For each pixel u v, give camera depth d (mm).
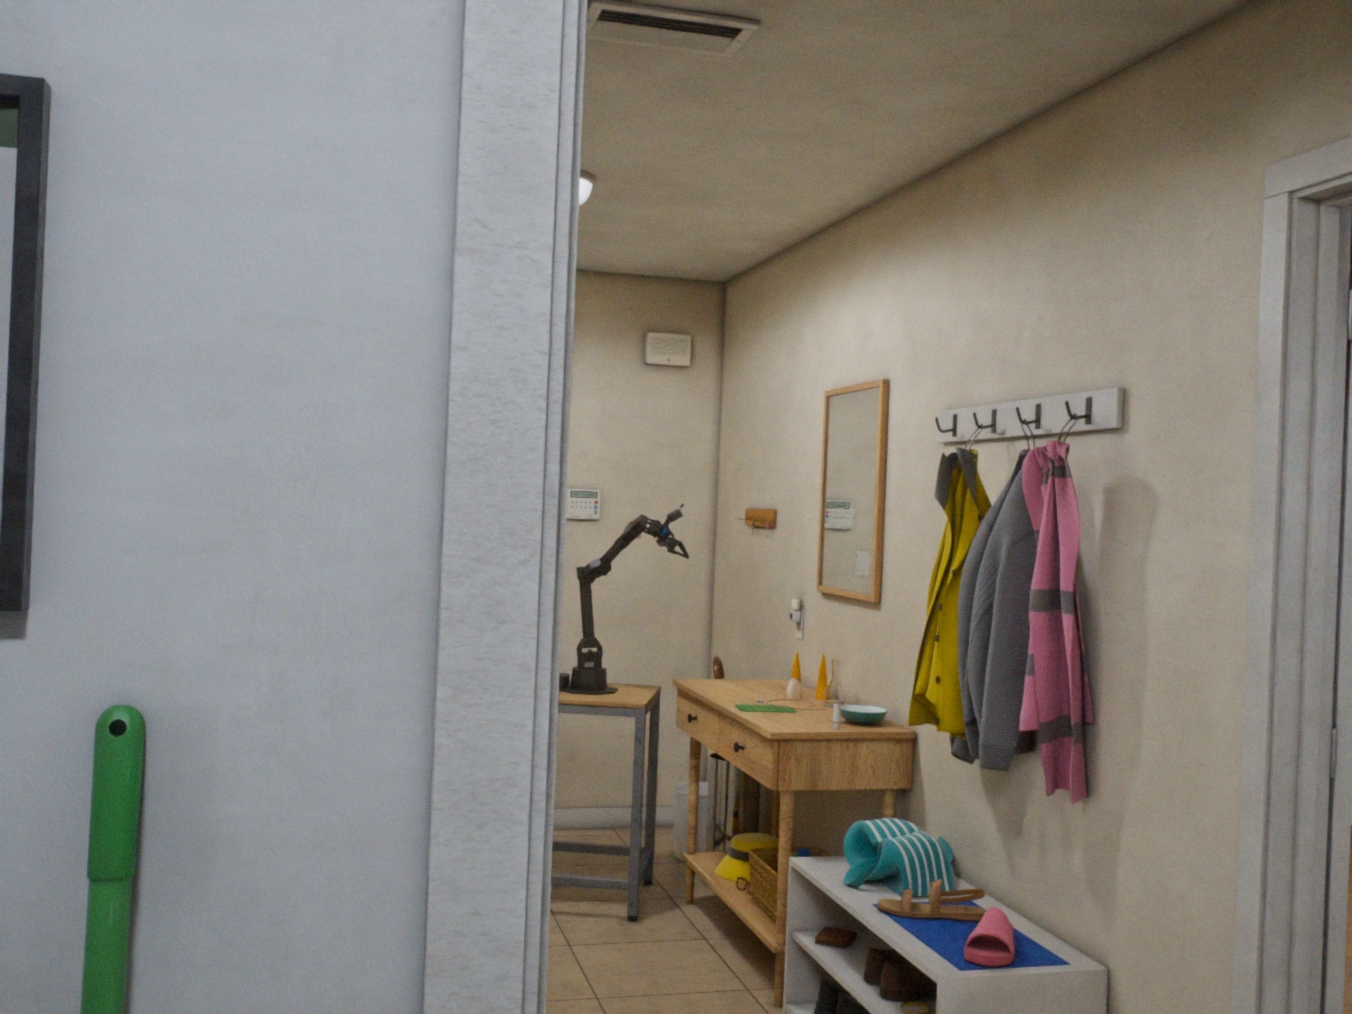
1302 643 2387
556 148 843
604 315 5753
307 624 818
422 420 835
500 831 837
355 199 823
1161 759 2696
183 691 800
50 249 779
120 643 790
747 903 4142
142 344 792
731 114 3379
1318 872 2400
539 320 841
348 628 824
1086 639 2980
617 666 5779
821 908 3659
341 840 824
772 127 3478
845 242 4506
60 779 783
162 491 796
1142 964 2729
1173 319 2717
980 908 3170
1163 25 2658
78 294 783
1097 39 2750
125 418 790
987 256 3511
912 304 3959
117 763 765
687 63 3005
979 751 3066
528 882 854
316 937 821
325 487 820
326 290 819
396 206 830
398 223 830
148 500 794
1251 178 2500
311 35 816
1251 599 2435
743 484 5511
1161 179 2776
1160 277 2766
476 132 830
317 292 818
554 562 857
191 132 798
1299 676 2386
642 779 4479
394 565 831
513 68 836
